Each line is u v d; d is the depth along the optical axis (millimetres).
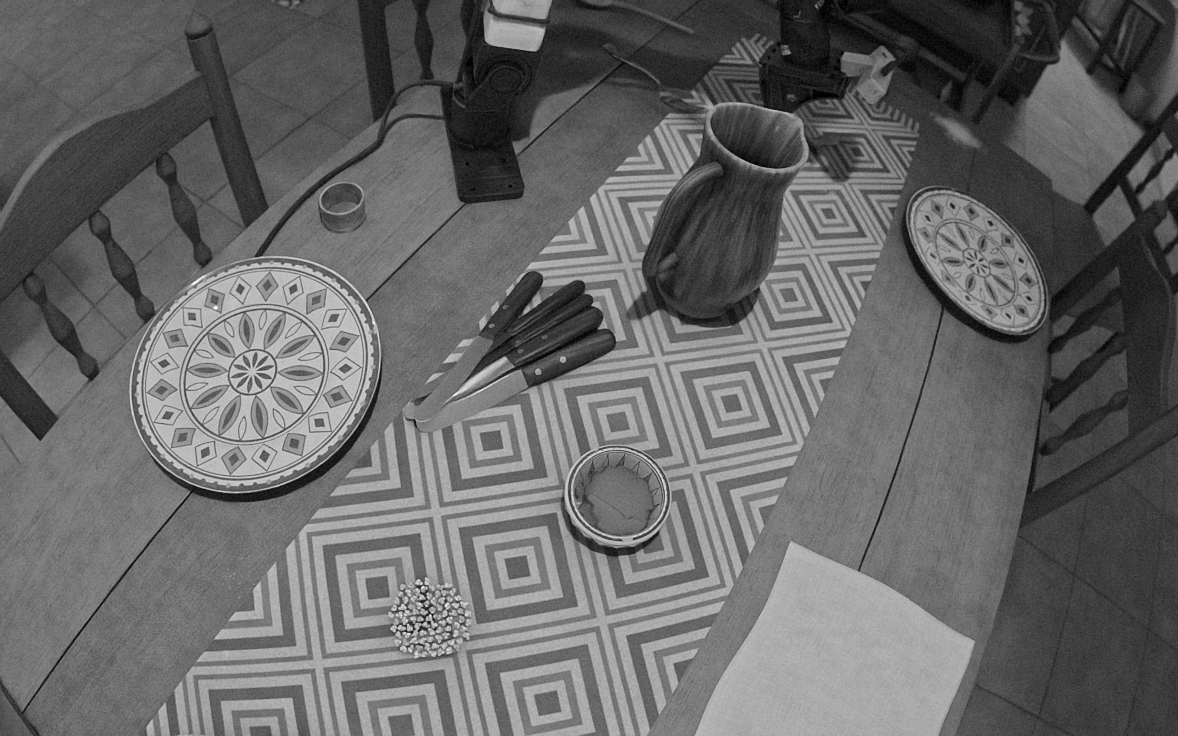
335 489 549
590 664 499
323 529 530
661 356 652
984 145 952
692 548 557
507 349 623
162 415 542
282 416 569
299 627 485
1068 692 1183
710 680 501
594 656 503
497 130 743
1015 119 2449
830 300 716
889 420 647
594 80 870
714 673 505
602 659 502
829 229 775
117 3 2195
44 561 469
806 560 561
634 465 569
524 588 526
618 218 738
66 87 1886
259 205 807
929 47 2593
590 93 854
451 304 659
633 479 568
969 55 2469
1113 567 1370
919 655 519
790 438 622
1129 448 584
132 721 418
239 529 520
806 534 575
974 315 712
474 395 599
